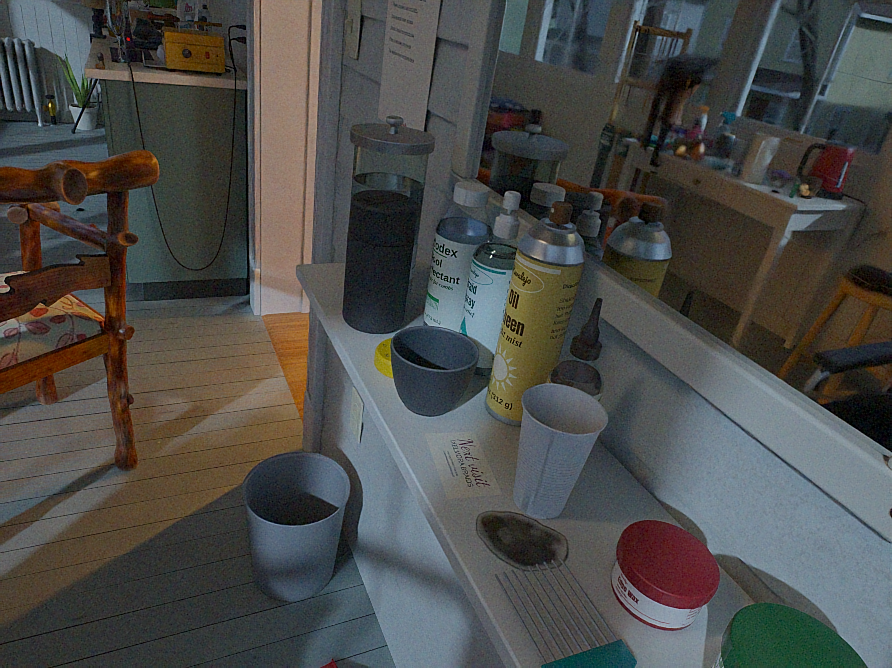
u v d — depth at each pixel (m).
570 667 0.406
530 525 0.520
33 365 1.392
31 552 1.462
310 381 1.775
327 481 1.507
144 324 2.416
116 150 2.252
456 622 1.035
